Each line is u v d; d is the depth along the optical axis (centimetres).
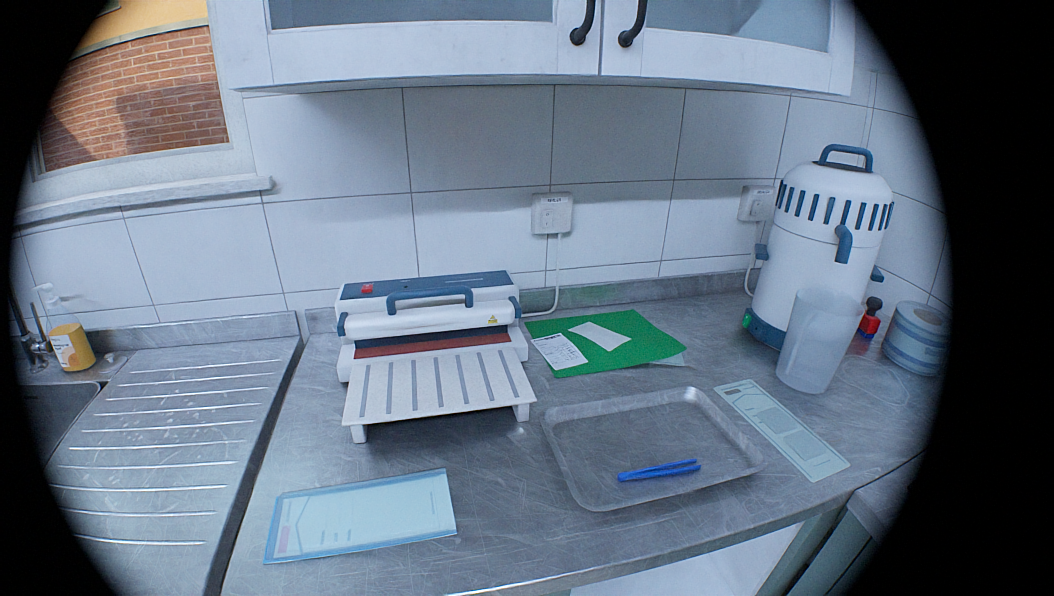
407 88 75.7
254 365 81.4
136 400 70.7
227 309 88.1
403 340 78.6
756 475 54.0
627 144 87.1
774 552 62.5
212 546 46.0
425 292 70.6
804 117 90.6
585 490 53.9
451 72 47.3
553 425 65.0
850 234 62.1
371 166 80.7
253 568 43.9
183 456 59.1
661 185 92.4
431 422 66.4
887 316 92.0
